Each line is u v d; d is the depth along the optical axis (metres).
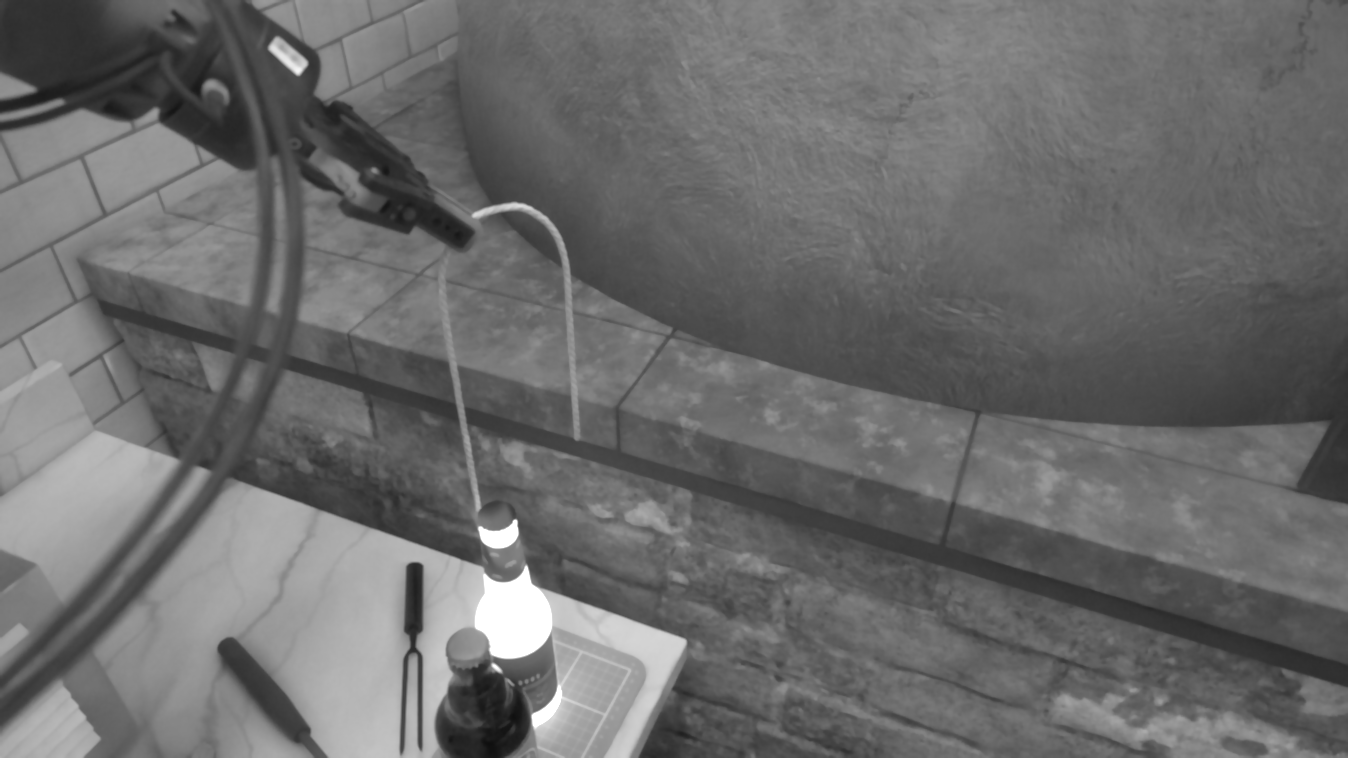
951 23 0.718
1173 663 0.773
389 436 1.027
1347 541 0.711
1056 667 0.826
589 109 0.899
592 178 0.921
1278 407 0.807
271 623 0.897
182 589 0.930
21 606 0.658
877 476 0.768
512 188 1.062
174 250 1.066
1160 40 0.688
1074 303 0.757
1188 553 0.702
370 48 1.461
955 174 0.738
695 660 1.039
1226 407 0.803
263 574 0.946
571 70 0.909
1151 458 0.786
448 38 1.638
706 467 0.838
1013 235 0.742
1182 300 0.743
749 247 0.835
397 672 0.854
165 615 0.905
